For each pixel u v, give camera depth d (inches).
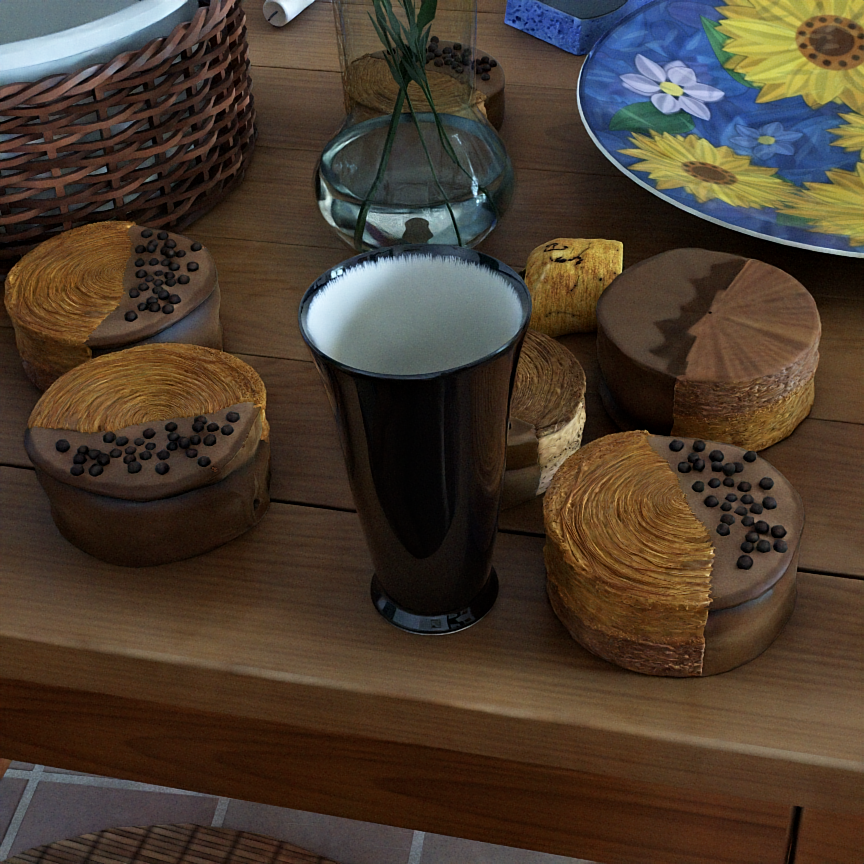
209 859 38.51
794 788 24.43
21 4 41.01
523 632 26.18
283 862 38.34
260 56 42.92
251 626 26.54
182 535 27.53
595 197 36.62
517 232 35.60
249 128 38.03
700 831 28.48
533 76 41.37
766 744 24.19
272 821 60.37
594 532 25.33
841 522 27.90
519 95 40.60
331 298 24.24
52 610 27.03
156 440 27.61
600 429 30.15
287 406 31.09
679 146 36.04
